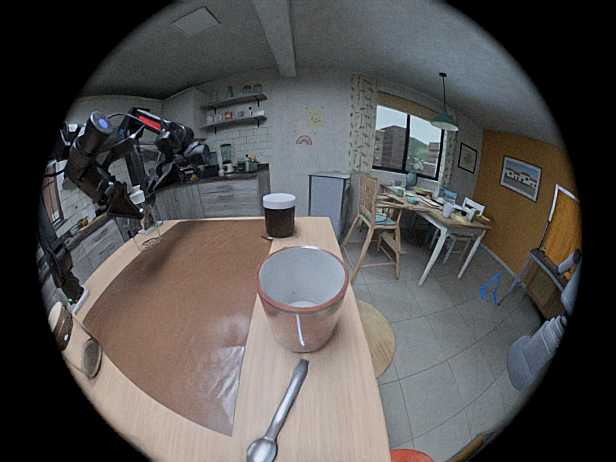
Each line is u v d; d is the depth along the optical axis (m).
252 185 1.584
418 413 0.399
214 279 0.240
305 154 1.952
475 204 1.351
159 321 0.147
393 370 0.708
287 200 0.330
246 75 1.305
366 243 1.279
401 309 1.139
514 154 0.875
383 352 0.343
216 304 0.196
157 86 0.771
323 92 1.509
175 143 0.272
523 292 0.818
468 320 0.879
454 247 2.004
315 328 0.115
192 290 0.212
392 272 1.561
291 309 0.099
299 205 2.324
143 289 0.187
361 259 1.324
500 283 1.136
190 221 0.457
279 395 0.105
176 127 0.273
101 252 0.563
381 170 2.057
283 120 1.704
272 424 0.072
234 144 1.823
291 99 1.556
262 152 1.902
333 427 0.075
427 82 1.032
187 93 1.087
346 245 2.030
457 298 1.132
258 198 1.641
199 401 0.079
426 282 1.391
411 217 2.442
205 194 1.596
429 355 0.734
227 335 0.158
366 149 1.769
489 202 1.738
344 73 1.343
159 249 0.303
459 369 0.546
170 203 1.570
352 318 0.190
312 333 0.119
